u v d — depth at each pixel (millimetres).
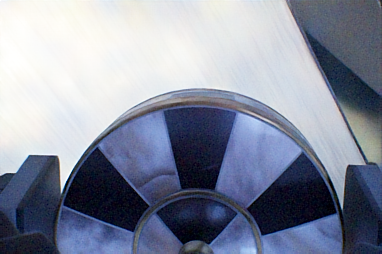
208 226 172
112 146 177
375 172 178
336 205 178
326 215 178
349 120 842
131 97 294
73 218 181
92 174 178
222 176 174
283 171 175
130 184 176
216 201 173
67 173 302
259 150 174
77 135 295
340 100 872
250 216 175
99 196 178
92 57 281
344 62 783
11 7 262
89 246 181
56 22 270
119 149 176
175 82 297
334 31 736
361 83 876
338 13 677
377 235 152
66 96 285
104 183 177
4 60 271
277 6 295
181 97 181
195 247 171
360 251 124
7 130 284
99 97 290
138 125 176
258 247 175
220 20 290
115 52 283
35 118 286
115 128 177
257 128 174
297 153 175
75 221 181
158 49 288
